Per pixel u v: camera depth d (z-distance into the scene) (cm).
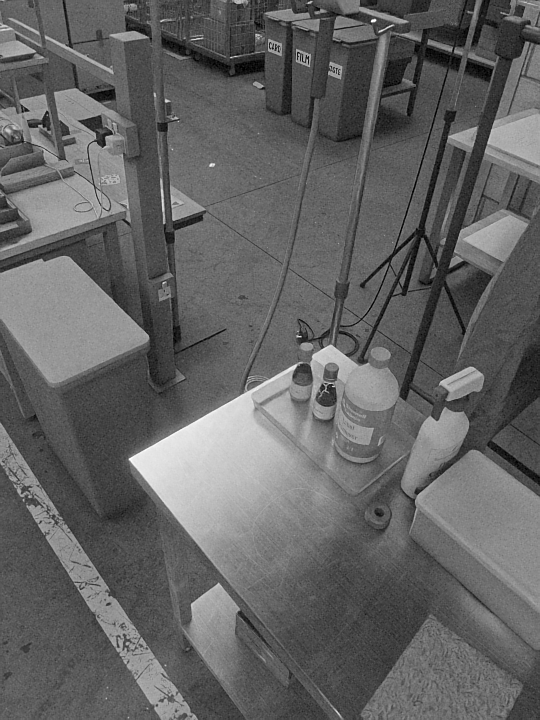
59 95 362.2
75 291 160.7
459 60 620.8
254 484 96.9
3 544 180.7
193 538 89.0
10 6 378.5
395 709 72.6
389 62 431.0
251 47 524.4
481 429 113.9
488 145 242.1
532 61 276.5
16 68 182.8
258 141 422.0
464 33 616.2
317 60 115.2
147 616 167.3
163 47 588.6
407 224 344.8
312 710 133.8
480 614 82.5
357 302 284.8
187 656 159.8
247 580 84.5
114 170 248.3
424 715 72.3
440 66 597.9
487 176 322.1
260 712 132.9
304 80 424.3
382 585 85.1
